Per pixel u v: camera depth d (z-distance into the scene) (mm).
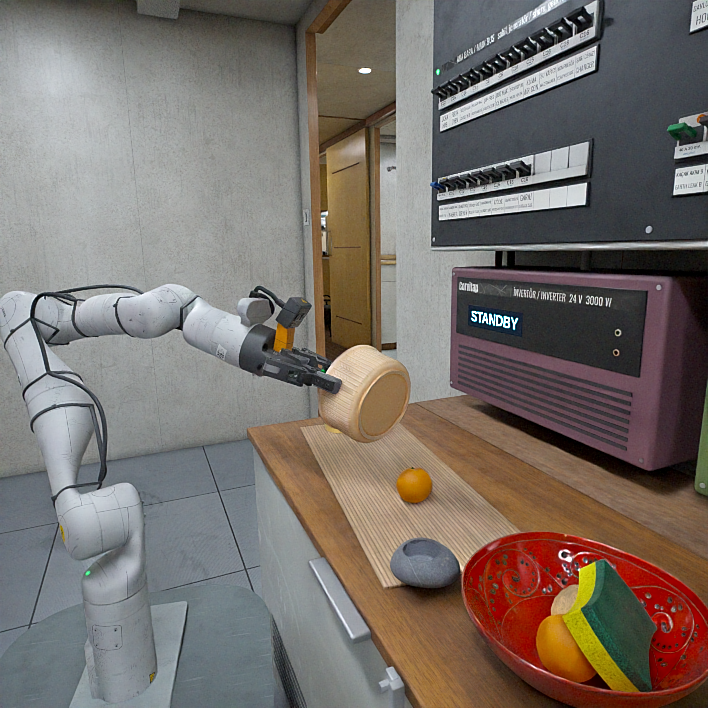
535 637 478
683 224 615
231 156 2449
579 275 812
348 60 2918
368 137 4293
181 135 2348
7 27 2035
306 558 766
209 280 2511
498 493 774
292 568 859
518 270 945
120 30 2185
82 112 2183
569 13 704
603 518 698
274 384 2738
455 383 1168
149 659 811
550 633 429
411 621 512
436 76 1062
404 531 669
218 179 2444
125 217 2318
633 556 495
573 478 819
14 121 2097
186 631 944
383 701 529
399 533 665
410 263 1641
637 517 698
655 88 631
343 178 4795
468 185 984
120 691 783
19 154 2123
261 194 2535
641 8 638
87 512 724
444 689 432
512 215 890
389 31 2538
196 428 2616
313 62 2375
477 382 1088
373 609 530
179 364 2526
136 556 767
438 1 1030
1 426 2274
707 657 383
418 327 1632
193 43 2301
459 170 1019
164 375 2508
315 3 2185
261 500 1064
